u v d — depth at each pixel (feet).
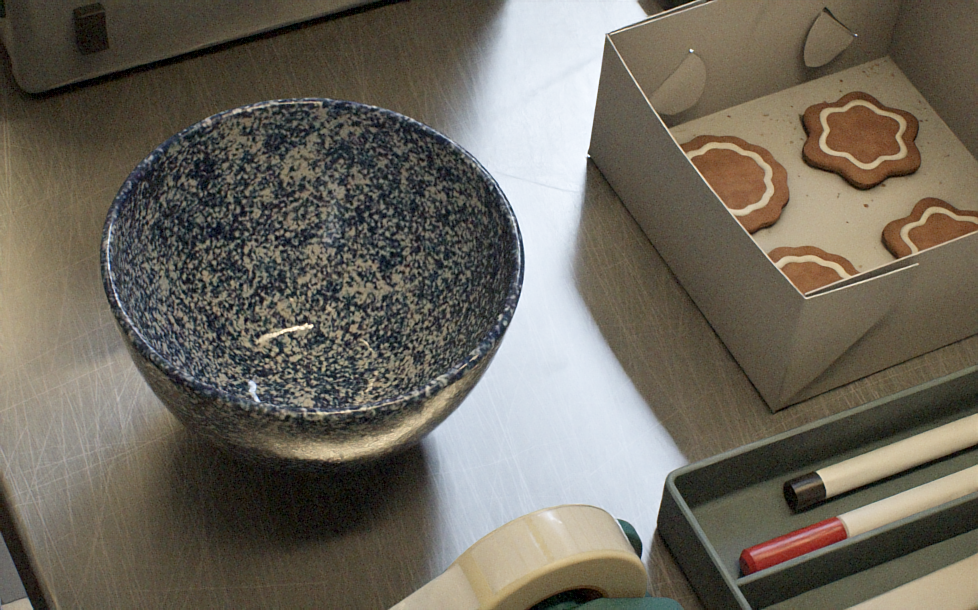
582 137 3.494
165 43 3.474
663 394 3.214
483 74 3.558
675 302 3.314
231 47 3.557
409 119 3.082
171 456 3.097
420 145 3.090
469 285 3.085
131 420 3.128
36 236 3.308
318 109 3.093
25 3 3.310
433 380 2.828
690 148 3.462
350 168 3.143
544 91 3.545
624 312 3.297
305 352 3.176
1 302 3.233
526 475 3.117
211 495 3.064
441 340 3.108
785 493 3.100
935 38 3.512
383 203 3.154
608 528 2.732
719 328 3.267
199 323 3.120
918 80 3.584
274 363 3.161
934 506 3.027
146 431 3.119
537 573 2.660
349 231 3.178
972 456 3.174
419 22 3.616
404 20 3.617
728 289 3.199
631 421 3.183
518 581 2.659
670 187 3.249
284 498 3.069
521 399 3.193
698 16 3.358
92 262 3.286
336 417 2.789
